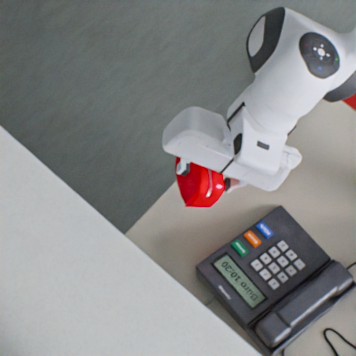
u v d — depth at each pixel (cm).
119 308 98.2
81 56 259.1
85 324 97.7
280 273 153.4
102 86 255.3
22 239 101.6
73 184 245.4
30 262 100.6
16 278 100.0
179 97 252.7
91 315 98.1
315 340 153.2
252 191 163.3
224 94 252.2
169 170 245.2
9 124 252.9
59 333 97.6
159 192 243.1
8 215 102.7
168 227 161.9
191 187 140.0
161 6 263.4
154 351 96.3
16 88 256.8
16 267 100.5
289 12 127.5
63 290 99.2
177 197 163.8
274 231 157.9
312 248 157.3
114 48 259.4
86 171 246.5
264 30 125.7
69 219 102.1
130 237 161.7
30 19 264.6
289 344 152.2
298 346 153.0
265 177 138.4
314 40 120.1
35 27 263.5
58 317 98.2
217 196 140.9
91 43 260.4
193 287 157.8
